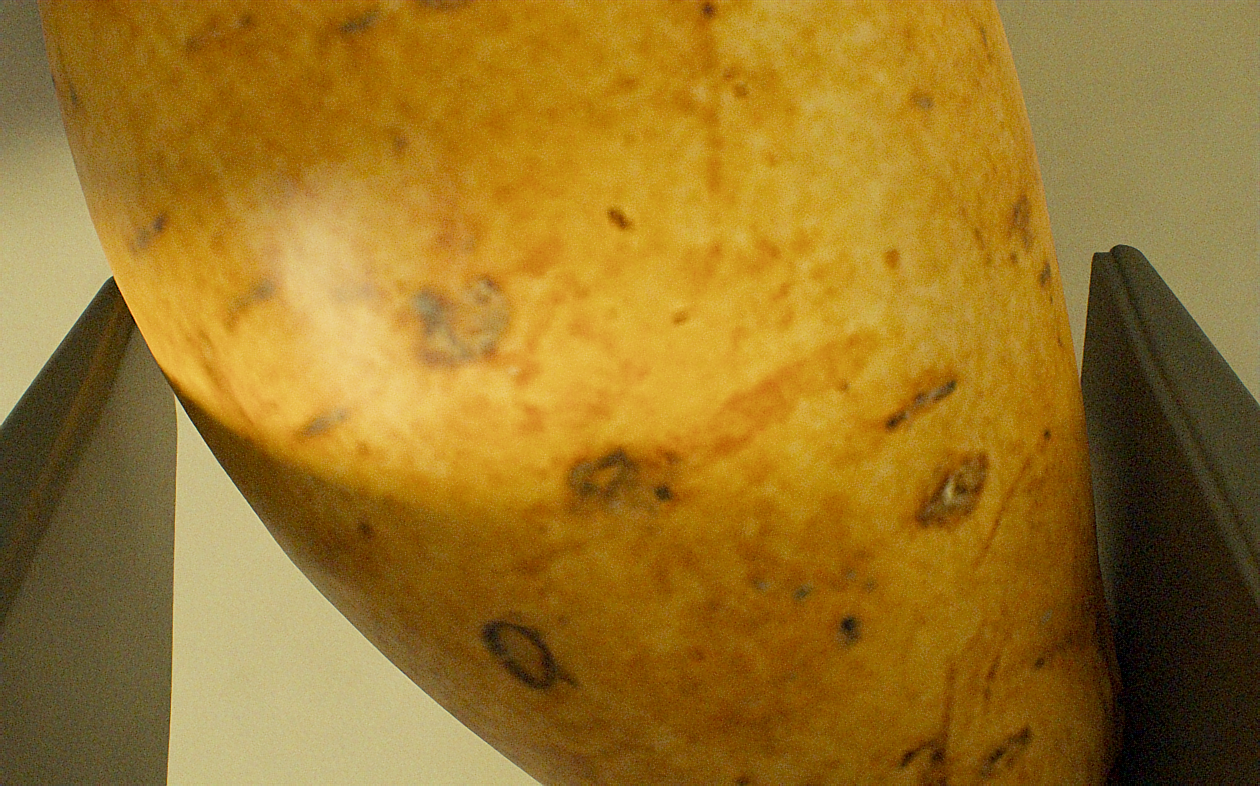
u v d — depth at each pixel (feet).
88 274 0.499
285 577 0.529
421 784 0.552
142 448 0.426
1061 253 0.514
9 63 0.480
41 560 0.361
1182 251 0.516
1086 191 0.509
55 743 0.366
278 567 0.528
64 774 0.371
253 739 0.544
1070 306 0.519
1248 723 0.337
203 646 0.534
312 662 0.537
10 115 0.484
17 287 0.498
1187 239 0.515
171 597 0.447
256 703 0.540
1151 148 0.507
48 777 0.362
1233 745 0.345
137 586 0.419
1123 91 0.501
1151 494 0.391
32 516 0.366
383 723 0.545
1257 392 0.531
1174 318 0.404
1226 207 0.513
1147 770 0.400
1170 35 0.497
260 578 0.528
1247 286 0.521
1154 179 0.509
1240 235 0.516
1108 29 0.496
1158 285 0.415
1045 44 0.496
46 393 0.397
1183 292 0.520
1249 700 0.336
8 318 0.501
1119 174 0.508
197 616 0.531
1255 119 0.506
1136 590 0.404
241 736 0.543
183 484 0.518
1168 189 0.511
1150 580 0.394
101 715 0.394
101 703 0.394
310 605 0.532
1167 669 0.384
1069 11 0.494
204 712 0.540
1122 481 0.411
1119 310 0.410
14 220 0.493
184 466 0.517
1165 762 0.387
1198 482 0.361
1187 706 0.372
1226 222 0.515
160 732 0.434
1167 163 0.508
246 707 0.541
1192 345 0.395
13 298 0.499
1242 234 0.516
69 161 0.489
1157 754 0.392
